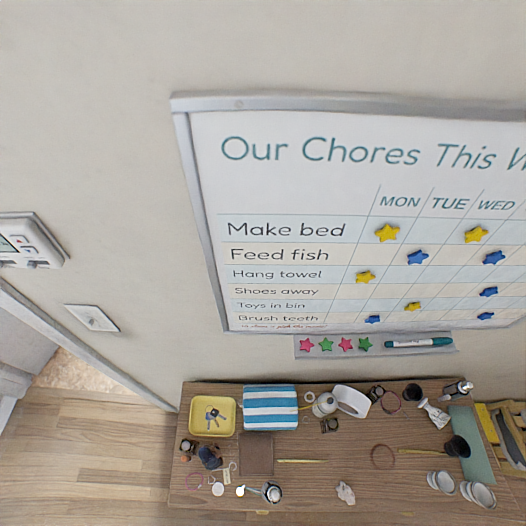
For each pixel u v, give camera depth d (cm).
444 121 21.6
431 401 83.1
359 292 43.5
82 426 146.1
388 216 30.5
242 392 86.6
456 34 17.7
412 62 19.2
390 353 52.6
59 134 24.1
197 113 21.9
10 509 126.5
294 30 18.0
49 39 18.3
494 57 18.7
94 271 42.2
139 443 142.1
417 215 30.2
